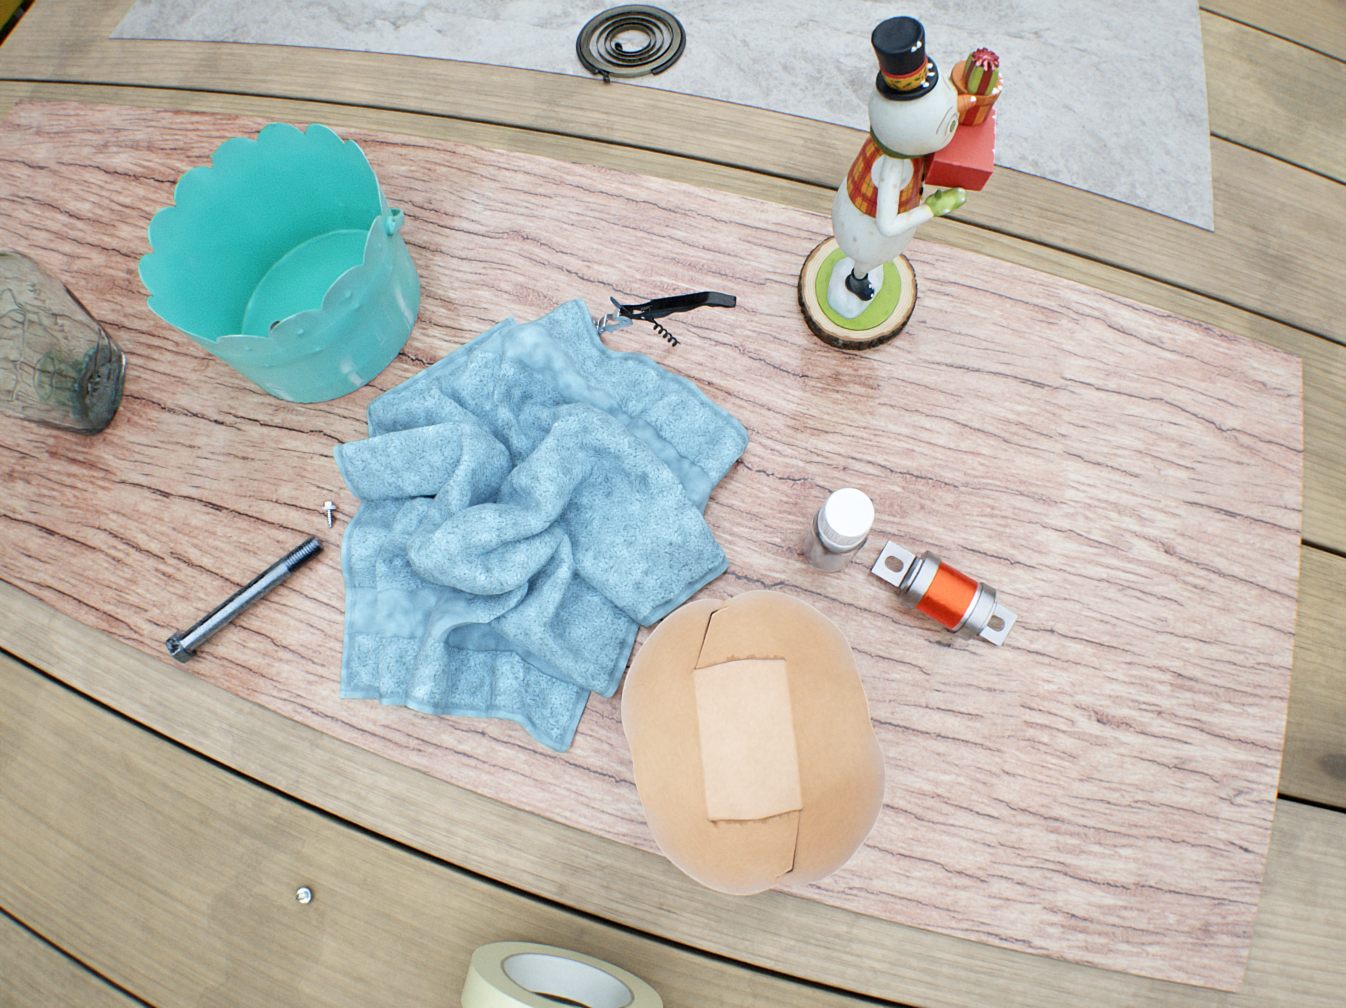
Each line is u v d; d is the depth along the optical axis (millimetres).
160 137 697
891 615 517
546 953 450
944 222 608
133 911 485
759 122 649
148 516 572
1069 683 495
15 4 987
